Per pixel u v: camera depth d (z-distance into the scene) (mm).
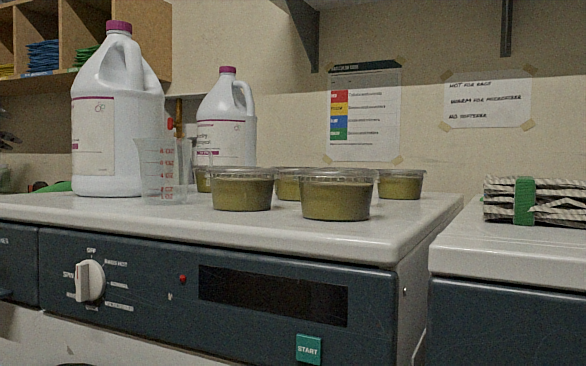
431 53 1122
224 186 529
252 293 403
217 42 1418
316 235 379
